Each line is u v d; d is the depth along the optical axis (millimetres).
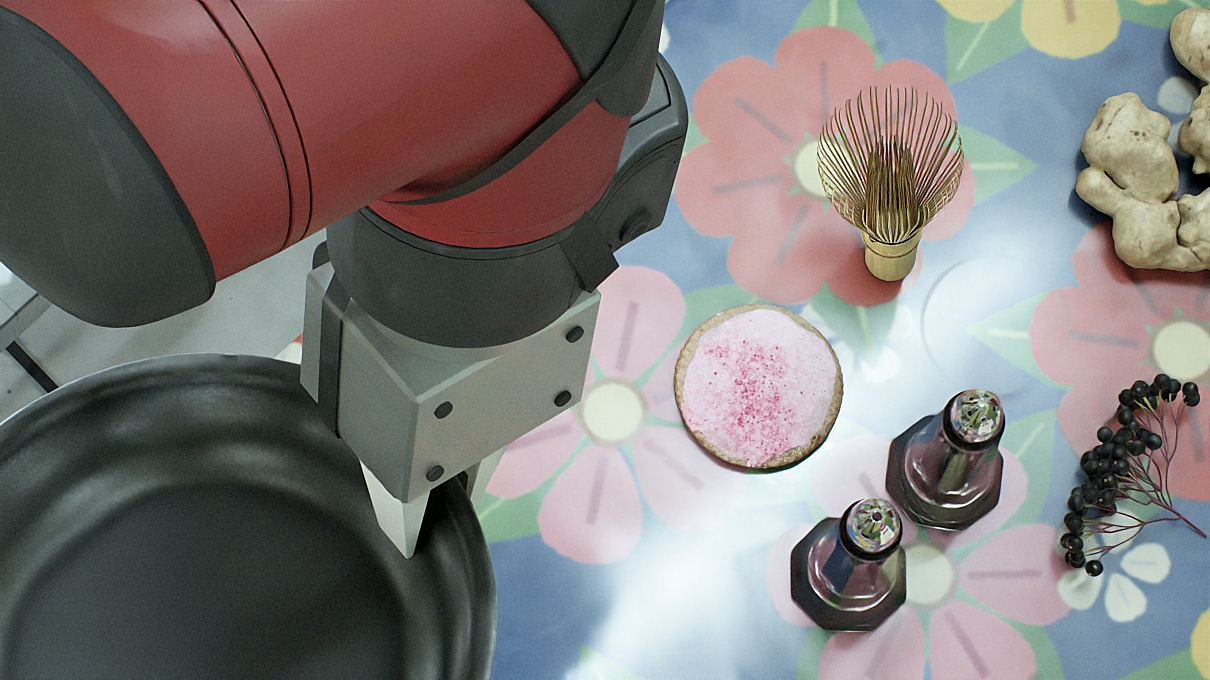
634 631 1239
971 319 1275
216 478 1060
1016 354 1272
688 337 1272
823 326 1274
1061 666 1239
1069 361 1271
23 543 1047
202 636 1031
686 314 1274
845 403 1265
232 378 1046
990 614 1244
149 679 1024
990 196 1289
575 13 766
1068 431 1264
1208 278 1282
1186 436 1264
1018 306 1277
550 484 1255
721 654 1238
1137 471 1260
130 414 1053
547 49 771
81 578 1045
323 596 1037
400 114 750
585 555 1247
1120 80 1304
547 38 768
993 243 1284
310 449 1053
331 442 1049
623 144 873
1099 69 1305
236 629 1032
